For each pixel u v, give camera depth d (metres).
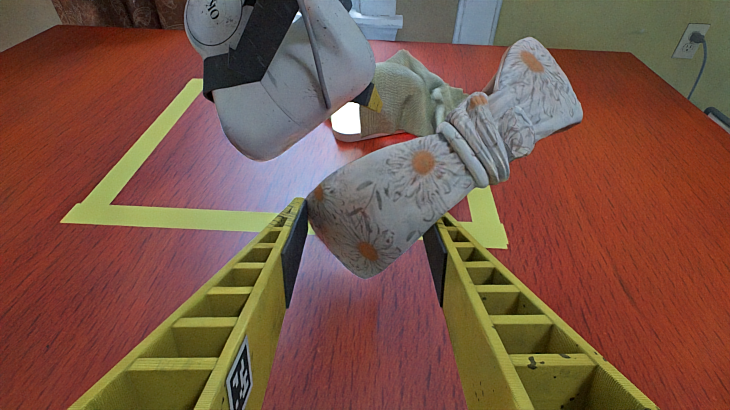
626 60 1.074
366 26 1.311
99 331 0.422
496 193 0.622
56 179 0.611
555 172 0.670
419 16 1.341
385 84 0.667
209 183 0.617
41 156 0.655
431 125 0.703
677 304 0.474
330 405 0.373
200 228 0.542
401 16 1.327
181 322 0.087
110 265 0.489
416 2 1.313
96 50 1.002
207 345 0.088
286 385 0.386
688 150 0.737
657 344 0.433
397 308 0.457
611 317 0.457
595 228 0.569
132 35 1.091
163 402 0.077
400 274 0.494
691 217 0.594
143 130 0.726
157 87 0.858
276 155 0.349
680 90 1.482
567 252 0.532
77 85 0.853
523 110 0.132
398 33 1.379
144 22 1.263
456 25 1.336
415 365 0.406
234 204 0.582
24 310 0.438
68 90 0.834
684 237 0.561
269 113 0.312
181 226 0.544
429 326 0.440
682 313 0.465
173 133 0.722
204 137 0.715
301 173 0.644
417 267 0.503
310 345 0.418
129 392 0.075
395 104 0.685
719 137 0.777
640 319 0.456
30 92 0.822
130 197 0.586
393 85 0.673
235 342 0.080
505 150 0.127
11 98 0.800
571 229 0.566
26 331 0.420
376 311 0.453
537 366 0.075
